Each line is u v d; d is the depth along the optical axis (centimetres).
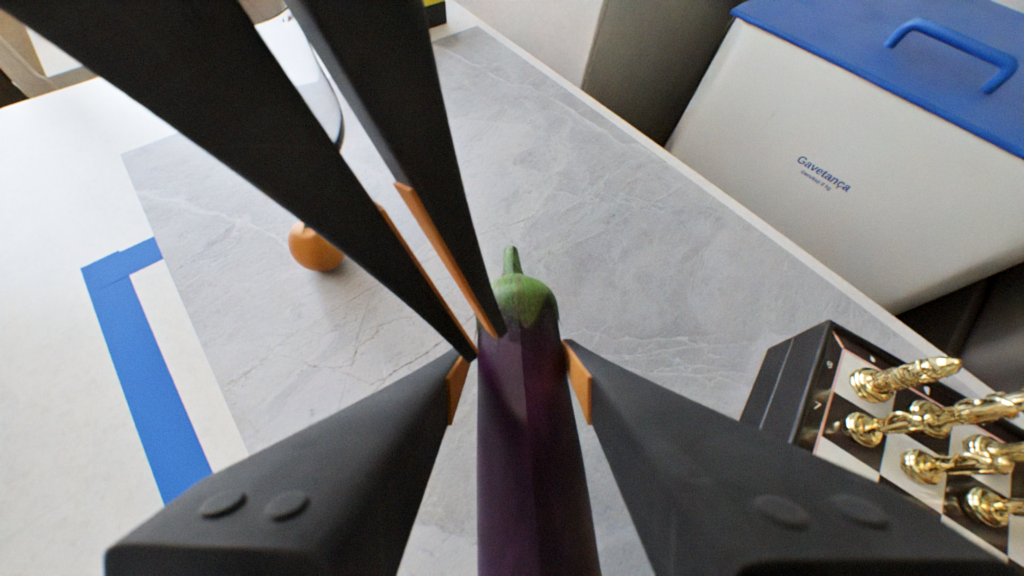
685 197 42.2
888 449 23.2
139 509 25.4
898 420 21.0
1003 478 22.6
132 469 26.6
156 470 26.6
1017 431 23.8
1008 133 38.6
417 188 7.9
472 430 28.9
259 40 5.5
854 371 25.4
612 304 34.9
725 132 59.2
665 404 7.1
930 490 22.1
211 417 28.6
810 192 54.7
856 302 36.3
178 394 29.3
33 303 32.5
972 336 58.5
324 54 6.7
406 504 6.0
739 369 32.3
